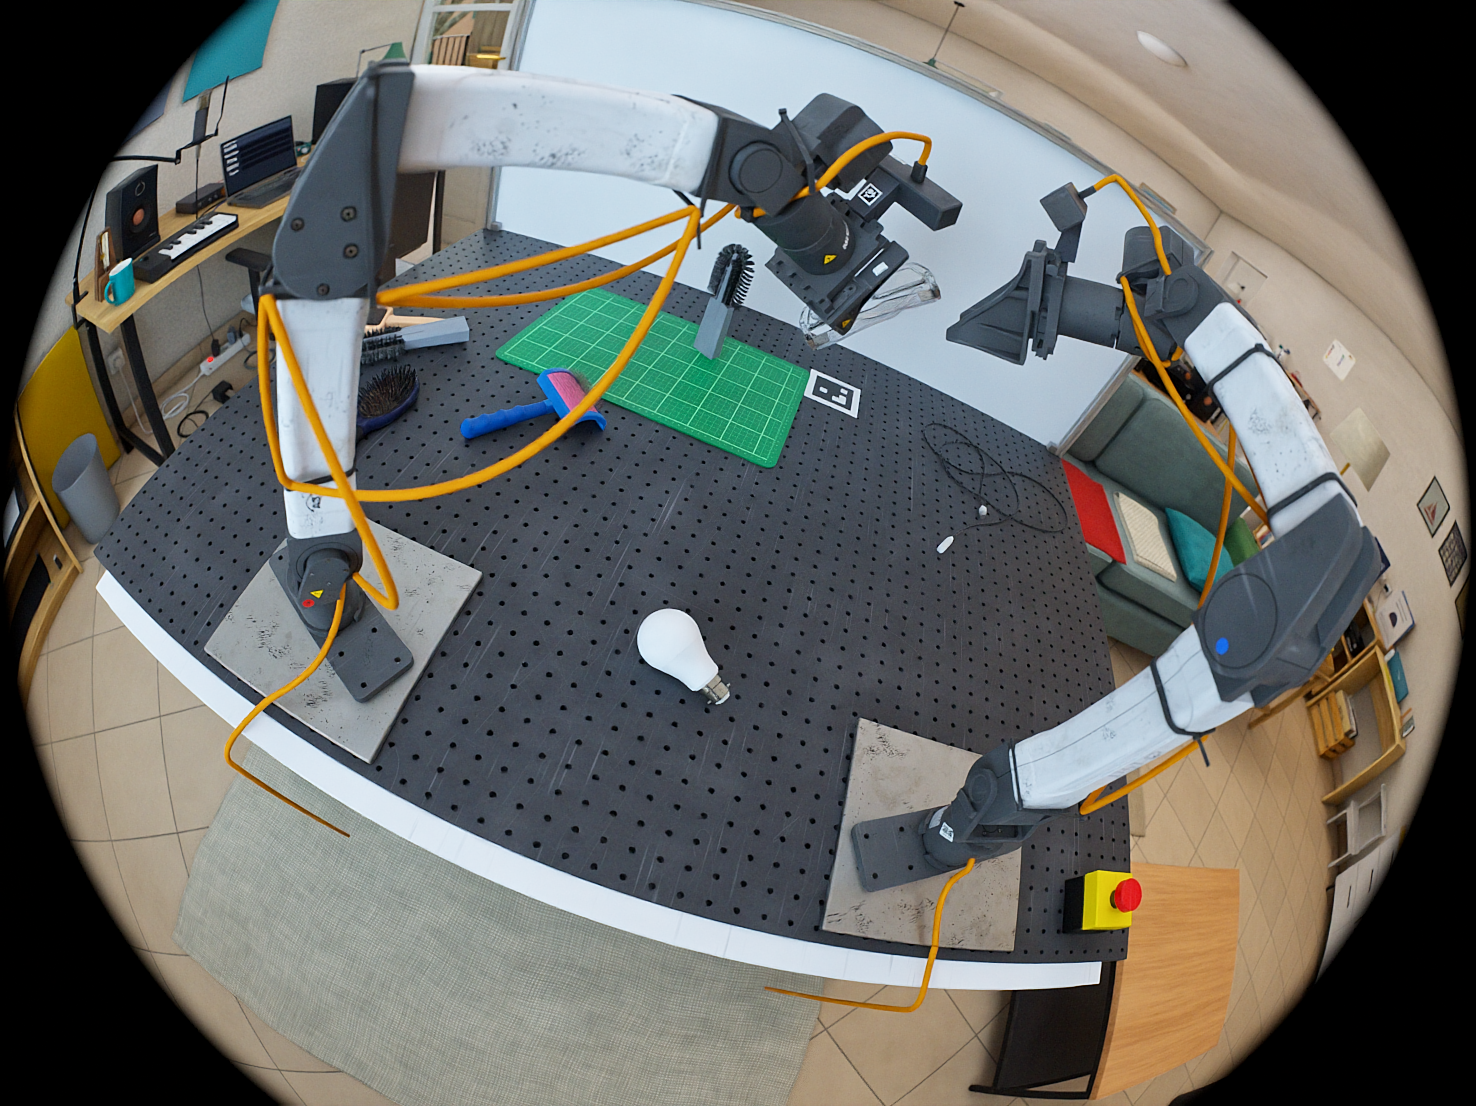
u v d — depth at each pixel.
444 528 0.566
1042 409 1.071
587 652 0.532
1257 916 1.260
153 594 0.380
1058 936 0.451
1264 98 1.020
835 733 0.555
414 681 0.447
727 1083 0.785
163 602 0.382
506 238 1.025
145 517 0.419
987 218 0.834
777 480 0.772
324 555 0.356
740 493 0.734
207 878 0.660
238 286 1.546
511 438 0.677
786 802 0.493
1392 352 1.986
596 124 0.246
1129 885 0.428
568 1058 0.747
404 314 0.776
